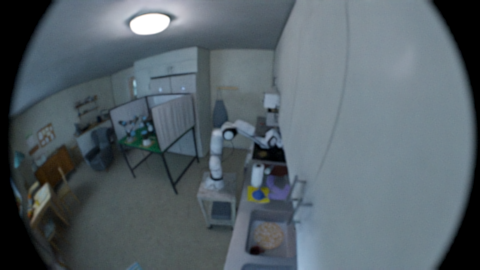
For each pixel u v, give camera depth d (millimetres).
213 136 1102
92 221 1055
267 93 1267
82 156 2297
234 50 2455
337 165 224
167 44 1549
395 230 54
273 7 639
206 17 833
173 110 1811
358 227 119
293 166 567
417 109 52
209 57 2588
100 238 897
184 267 1039
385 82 98
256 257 649
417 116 53
